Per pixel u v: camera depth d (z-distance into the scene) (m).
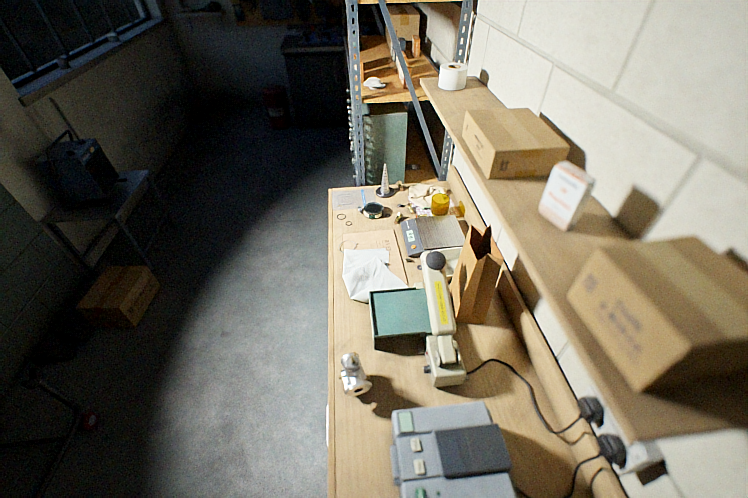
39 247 2.093
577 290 0.492
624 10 0.599
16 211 1.969
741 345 0.360
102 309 2.002
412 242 1.309
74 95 2.459
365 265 1.232
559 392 0.842
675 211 0.534
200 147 3.860
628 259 0.428
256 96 4.629
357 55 1.282
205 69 4.342
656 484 0.610
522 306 1.006
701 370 0.396
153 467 1.573
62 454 1.548
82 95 2.534
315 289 2.335
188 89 4.287
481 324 1.067
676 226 0.534
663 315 0.367
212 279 2.410
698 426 0.383
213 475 1.548
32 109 2.119
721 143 0.460
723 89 0.453
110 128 2.808
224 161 3.624
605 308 0.444
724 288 0.393
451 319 0.904
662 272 0.411
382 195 1.565
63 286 2.242
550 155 0.727
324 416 1.729
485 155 0.760
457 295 1.045
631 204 0.617
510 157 0.722
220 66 4.336
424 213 1.478
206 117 4.469
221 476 1.545
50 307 2.136
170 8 3.882
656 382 0.398
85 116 2.548
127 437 1.667
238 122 4.345
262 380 1.870
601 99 0.669
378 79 1.493
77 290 2.349
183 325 2.134
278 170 3.480
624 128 0.619
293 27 4.113
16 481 1.538
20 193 1.999
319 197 3.126
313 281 2.388
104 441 1.655
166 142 3.664
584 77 0.715
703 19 0.470
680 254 0.433
